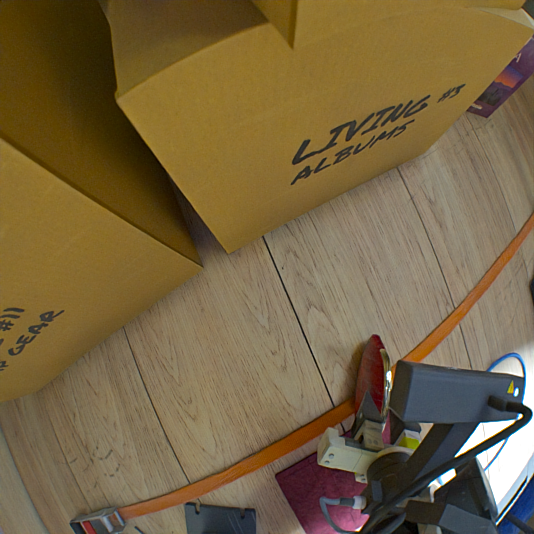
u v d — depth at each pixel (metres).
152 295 0.349
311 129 0.181
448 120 0.296
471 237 0.401
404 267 0.396
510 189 0.413
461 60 0.154
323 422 0.368
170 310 0.391
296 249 0.400
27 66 0.075
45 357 0.262
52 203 0.101
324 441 0.240
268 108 0.137
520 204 0.409
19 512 0.272
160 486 0.357
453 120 0.305
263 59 0.103
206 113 0.118
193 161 0.149
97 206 0.129
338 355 0.382
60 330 0.231
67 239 0.131
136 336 0.387
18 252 0.104
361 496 0.194
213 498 0.356
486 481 0.117
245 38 0.088
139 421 0.371
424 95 0.198
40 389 0.374
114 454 0.363
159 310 0.392
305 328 0.387
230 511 0.344
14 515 0.249
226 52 0.091
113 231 0.161
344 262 0.398
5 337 0.152
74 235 0.134
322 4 0.067
